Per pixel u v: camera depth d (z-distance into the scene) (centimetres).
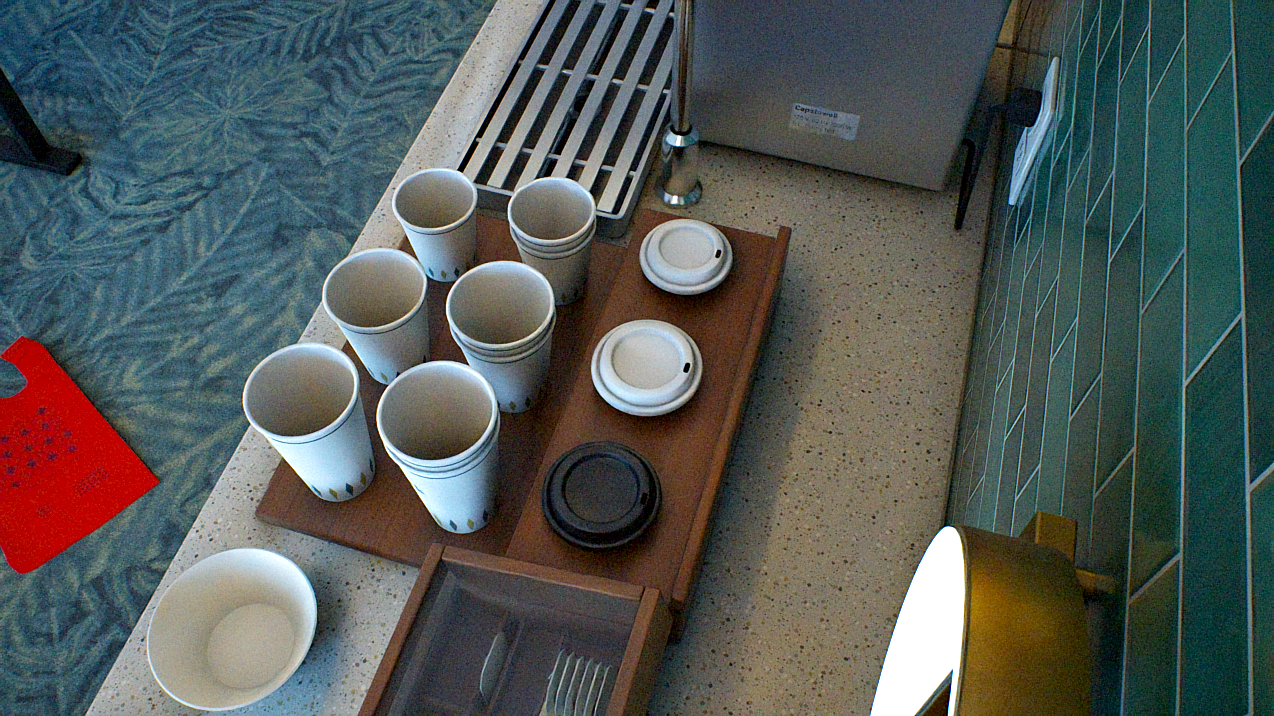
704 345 92.2
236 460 95.2
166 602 82.6
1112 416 50.1
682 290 92.6
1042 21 107.0
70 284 221.6
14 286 221.4
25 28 268.4
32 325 215.7
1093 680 43.4
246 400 81.0
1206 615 34.1
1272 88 39.6
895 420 97.4
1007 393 77.7
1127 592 42.0
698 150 107.7
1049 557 40.1
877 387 99.4
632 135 113.2
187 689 79.7
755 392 99.1
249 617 86.4
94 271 223.5
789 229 97.2
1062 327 65.2
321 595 88.1
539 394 95.4
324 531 89.6
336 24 268.1
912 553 90.1
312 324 103.6
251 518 92.0
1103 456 50.0
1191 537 37.0
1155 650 37.6
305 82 256.0
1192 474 38.4
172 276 222.7
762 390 99.3
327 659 85.0
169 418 203.2
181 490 194.6
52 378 206.6
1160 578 38.9
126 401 205.4
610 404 86.8
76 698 173.1
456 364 80.6
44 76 258.0
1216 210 42.6
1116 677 40.8
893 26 96.2
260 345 212.8
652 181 114.1
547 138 113.0
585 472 82.0
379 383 97.9
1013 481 68.2
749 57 104.0
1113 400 50.6
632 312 94.2
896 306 104.7
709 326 93.3
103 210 233.2
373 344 90.4
